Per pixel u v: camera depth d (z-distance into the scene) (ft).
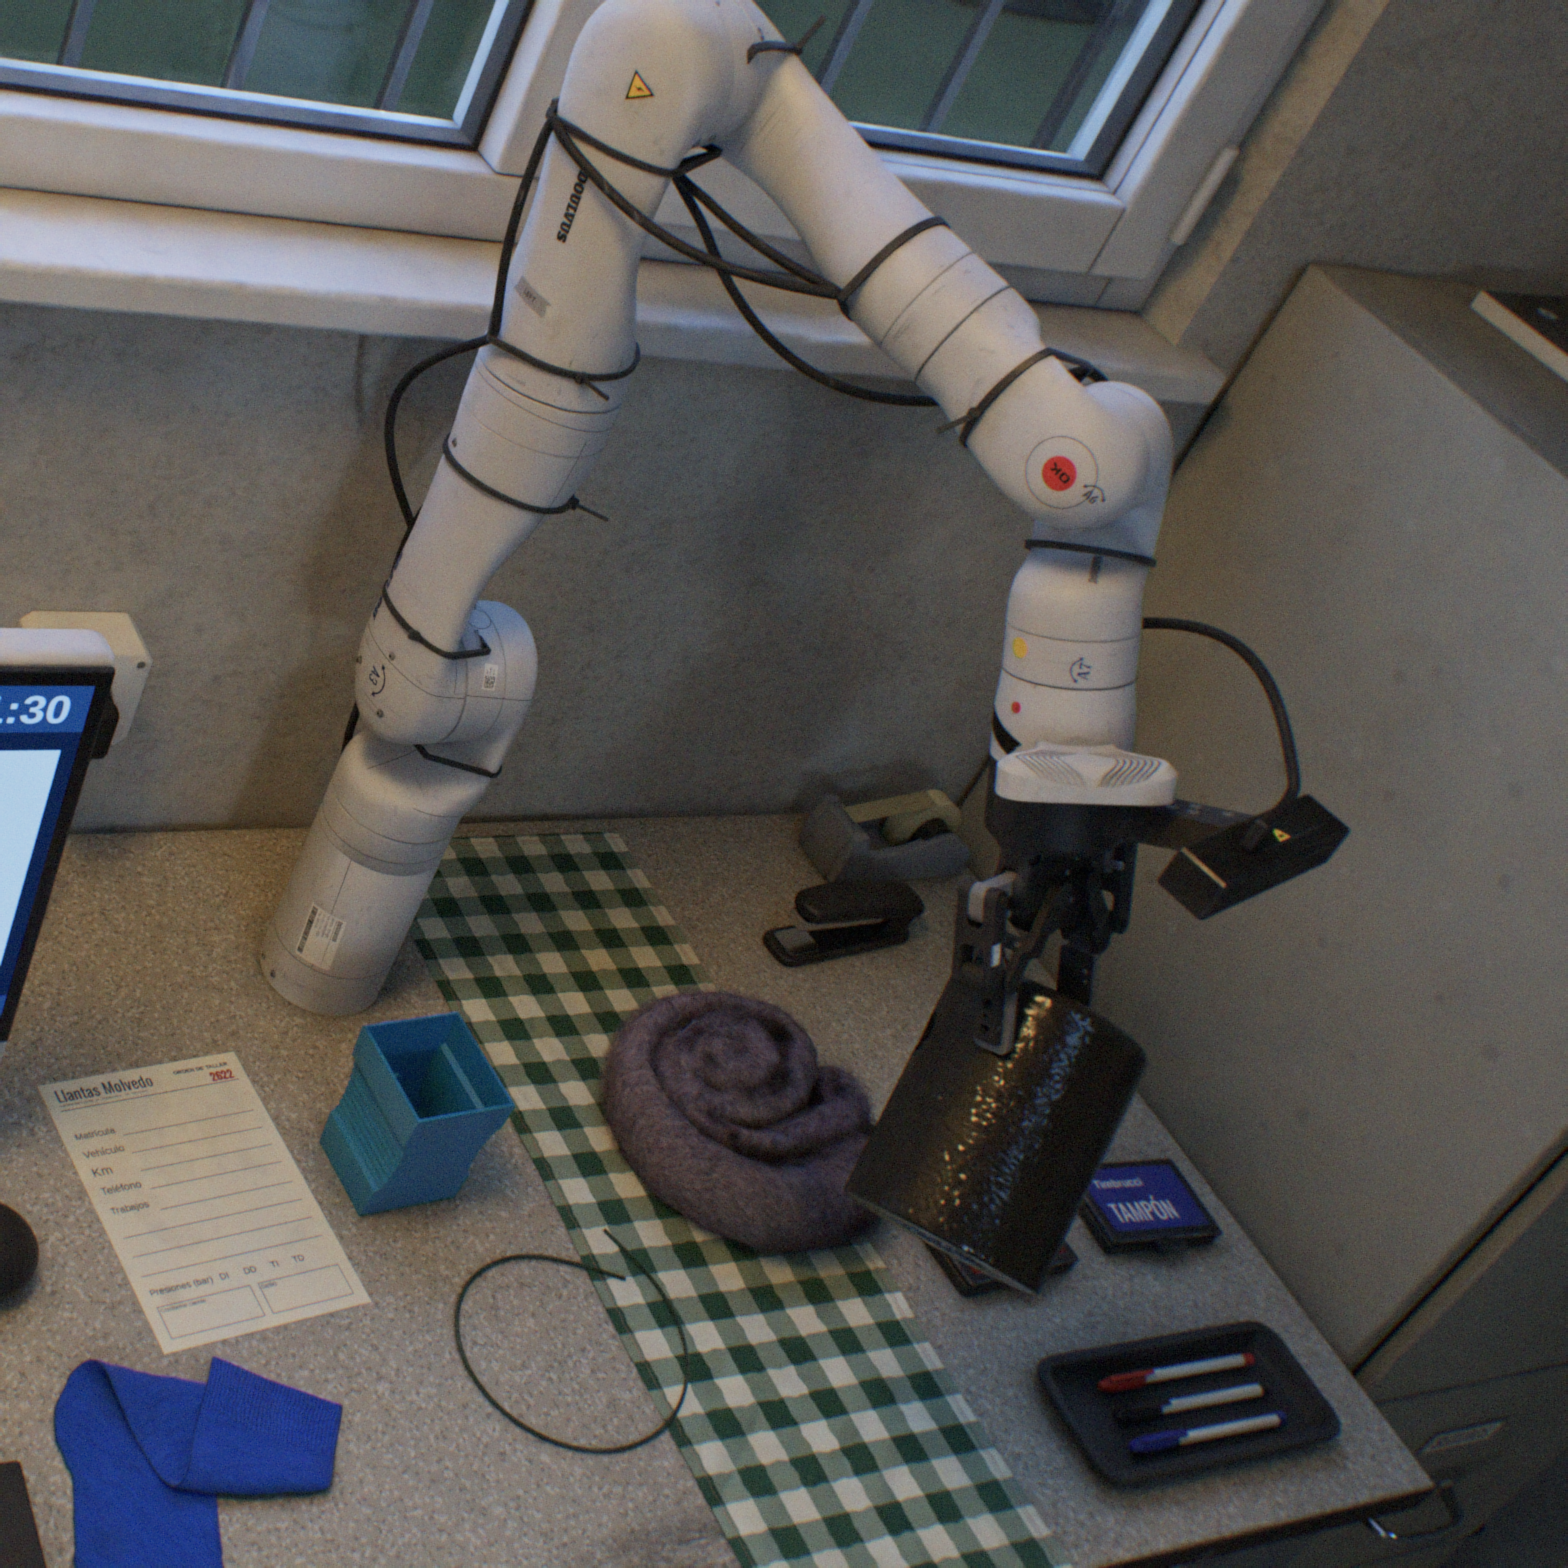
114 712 5.082
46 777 4.098
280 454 5.085
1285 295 5.965
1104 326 5.890
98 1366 4.423
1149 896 6.305
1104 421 3.847
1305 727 5.860
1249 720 6.012
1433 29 5.507
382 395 5.078
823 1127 5.321
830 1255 5.319
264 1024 5.312
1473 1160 5.446
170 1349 4.541
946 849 6.538
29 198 4.566
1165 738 6.256
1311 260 5.910
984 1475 4.961
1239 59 5.448
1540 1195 5.381
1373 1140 5.685
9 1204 4.689
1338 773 5.774
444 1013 5.019
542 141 4.235
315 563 5.347
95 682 4.010
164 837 5.699
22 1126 4.855
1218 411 6.102
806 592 6.068
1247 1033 6.018
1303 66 5.595
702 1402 4.866
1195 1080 6.167
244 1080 5.155
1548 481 5.280
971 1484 4.930
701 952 6.025
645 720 6.183
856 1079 5.601
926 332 3.994
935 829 6.499
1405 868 5.606
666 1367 4.905
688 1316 5.035
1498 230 6.102
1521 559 5.339
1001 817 4.155
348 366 4.988
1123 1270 5.604
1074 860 4.219
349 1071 5.283
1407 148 5.756
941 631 6.395
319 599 5.431
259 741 5.685
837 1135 5.349
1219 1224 5.851
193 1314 4.623
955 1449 4.989
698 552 5.807
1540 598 5.297
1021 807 4.113
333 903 5.205
